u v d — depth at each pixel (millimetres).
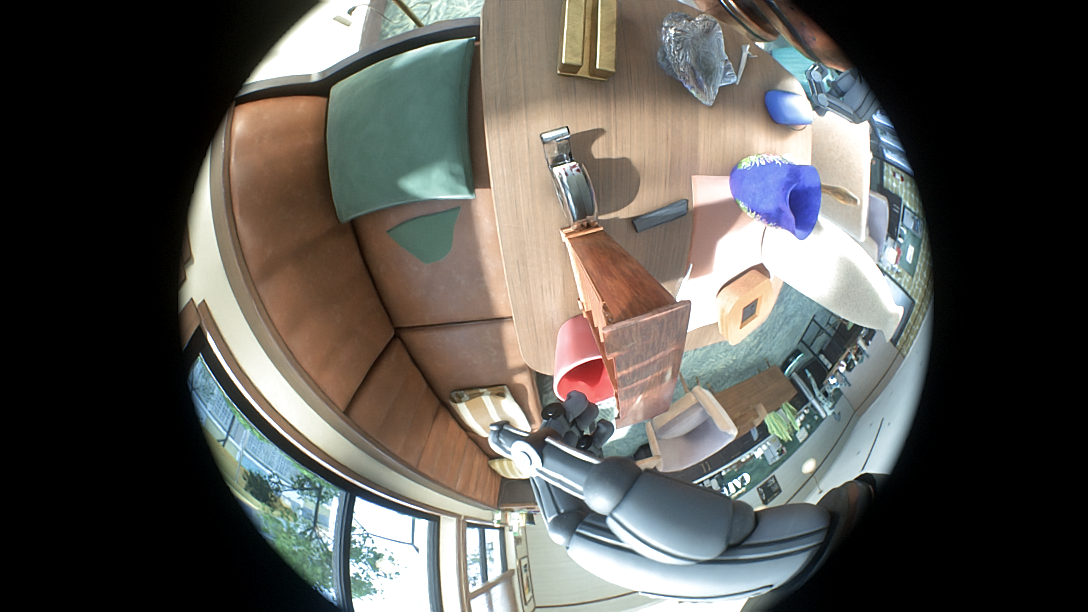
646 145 208
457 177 377
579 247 205
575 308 317
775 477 1856
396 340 629
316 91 153
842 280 133
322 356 316
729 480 2243
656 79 161
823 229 162
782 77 113
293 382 253
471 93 341
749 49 102
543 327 329
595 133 198
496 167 207
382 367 538
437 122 291
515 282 283
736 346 1773
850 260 118
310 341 286
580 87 168
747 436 2395
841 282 135
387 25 269
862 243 690
